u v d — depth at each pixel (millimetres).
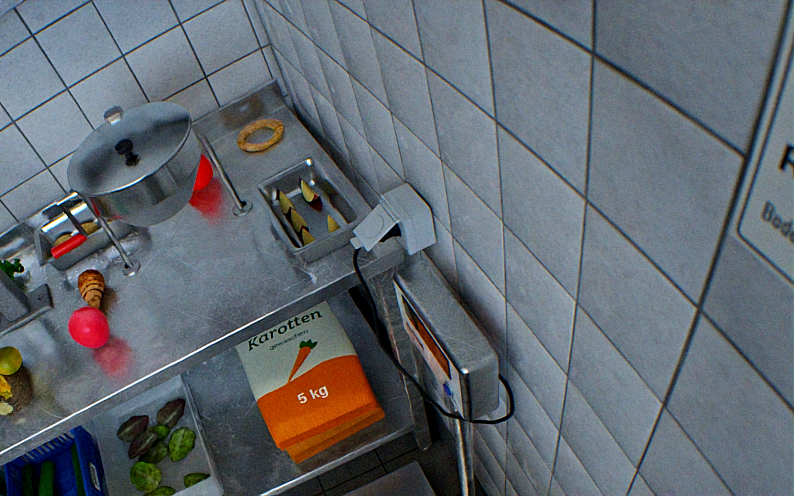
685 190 388
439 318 954
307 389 1757
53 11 1280
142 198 1097
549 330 754
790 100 266
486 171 707
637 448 647
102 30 1341
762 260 341
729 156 331
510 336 907
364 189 1347
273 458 1894
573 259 606
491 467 1425
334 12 908
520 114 563
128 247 1537
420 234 1003
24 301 1543
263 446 1929
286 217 1360
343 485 1974
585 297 619
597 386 686
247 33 1423
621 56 381
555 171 558
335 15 911
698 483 541
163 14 1344
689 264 423
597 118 448
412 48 719
